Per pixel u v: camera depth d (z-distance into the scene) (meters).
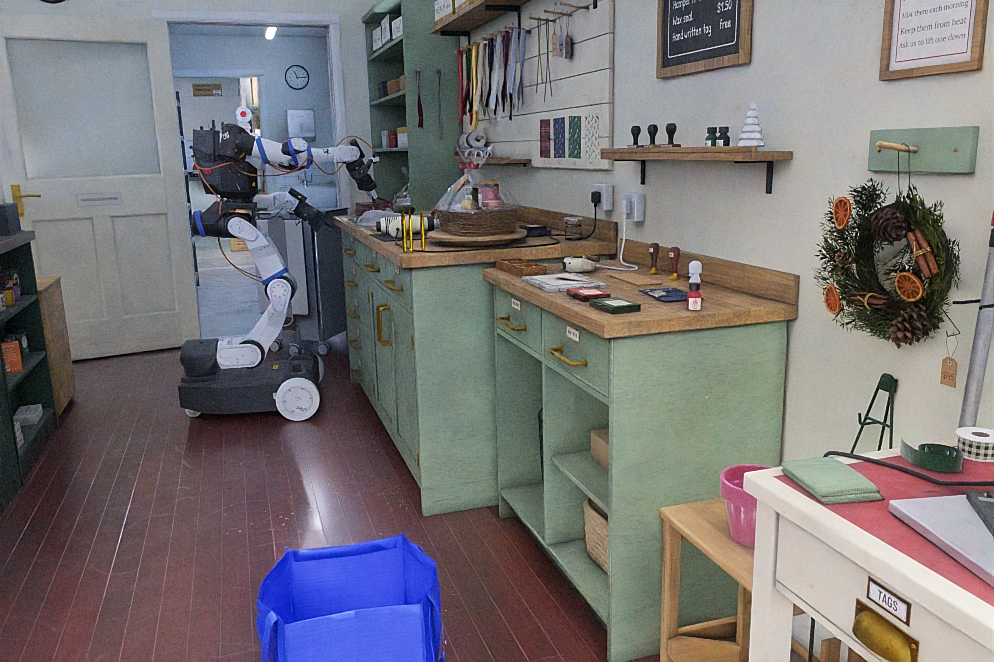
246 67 8.601
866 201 1.560
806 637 1.960
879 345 1.667
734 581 2.024
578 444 2.297
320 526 2.725
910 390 1.599
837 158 1.733
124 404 4.126
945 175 1.475
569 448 2.290
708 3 2.112
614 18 2.643
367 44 5.314
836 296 1.621
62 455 3.438
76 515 2.856
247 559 2.516
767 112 1.942
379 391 3.510
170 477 3.173
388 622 1.542
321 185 9.084
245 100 10.587
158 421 3.848
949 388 1.510
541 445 2.602
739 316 1.849
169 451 3.453
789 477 1.195
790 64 1.848
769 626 1.220
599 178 2.860
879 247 1.572
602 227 2.824
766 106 1.944
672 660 1.807
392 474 3.147
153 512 2.865
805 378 1.898
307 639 1.506
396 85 4.784
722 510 1.727
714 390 1.888
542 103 3.250
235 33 8.364
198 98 11.764
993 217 1.332
